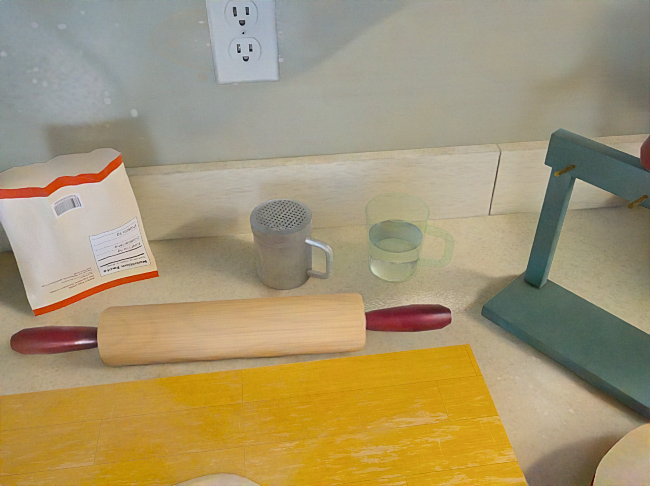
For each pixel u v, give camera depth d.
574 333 0.639
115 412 0.568
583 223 0.812
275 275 0.705
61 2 0.623
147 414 0.566
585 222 0.814
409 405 0.570
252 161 0.751
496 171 0.784
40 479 0.517
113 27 0.644
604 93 0.753
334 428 0.552
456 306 0.696
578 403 0.593
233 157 0.755
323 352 0.626
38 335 0.612
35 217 0.605
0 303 0.709
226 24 0.649
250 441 0.543
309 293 0.716
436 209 0.810
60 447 0.540
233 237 0.798
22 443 0.544
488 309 0.669
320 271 0.745
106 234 0.656
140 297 0.714
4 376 0.627
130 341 0.599
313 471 0.520
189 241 0.793
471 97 0.738
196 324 0.604
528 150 0.767
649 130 0.794
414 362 0.609
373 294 0.713
